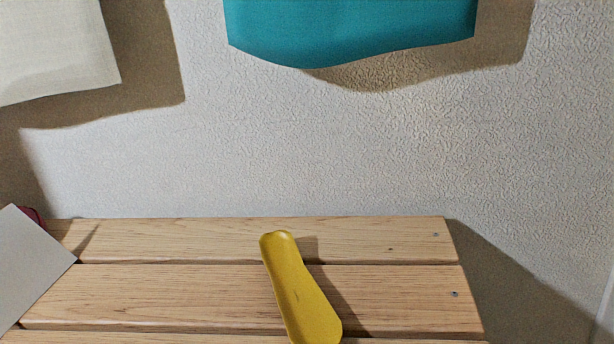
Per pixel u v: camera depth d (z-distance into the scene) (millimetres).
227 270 516
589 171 566
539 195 589
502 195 595
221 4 514
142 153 619
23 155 640
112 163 631
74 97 589
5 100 512
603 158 556
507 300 678
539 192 587
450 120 553
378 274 490
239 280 498
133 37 543
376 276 487
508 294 672
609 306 648
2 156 644
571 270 640
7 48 478
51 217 689
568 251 626
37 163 644
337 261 523
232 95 565
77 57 476
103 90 580
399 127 564
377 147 580
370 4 423
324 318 423
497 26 496
